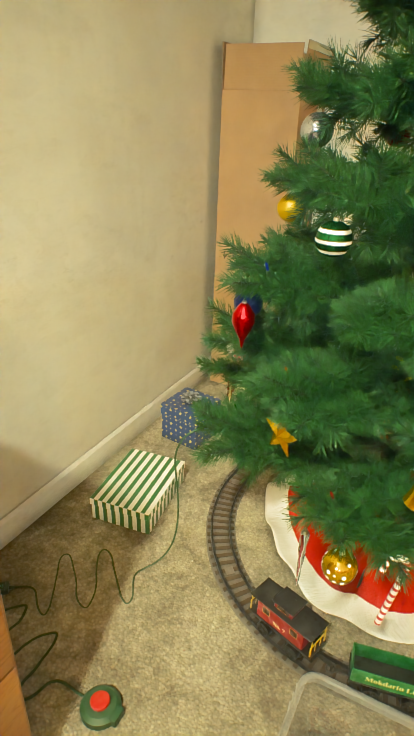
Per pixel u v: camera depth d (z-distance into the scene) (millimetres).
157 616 1133
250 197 1758
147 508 1341
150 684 997
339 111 983
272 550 1316
